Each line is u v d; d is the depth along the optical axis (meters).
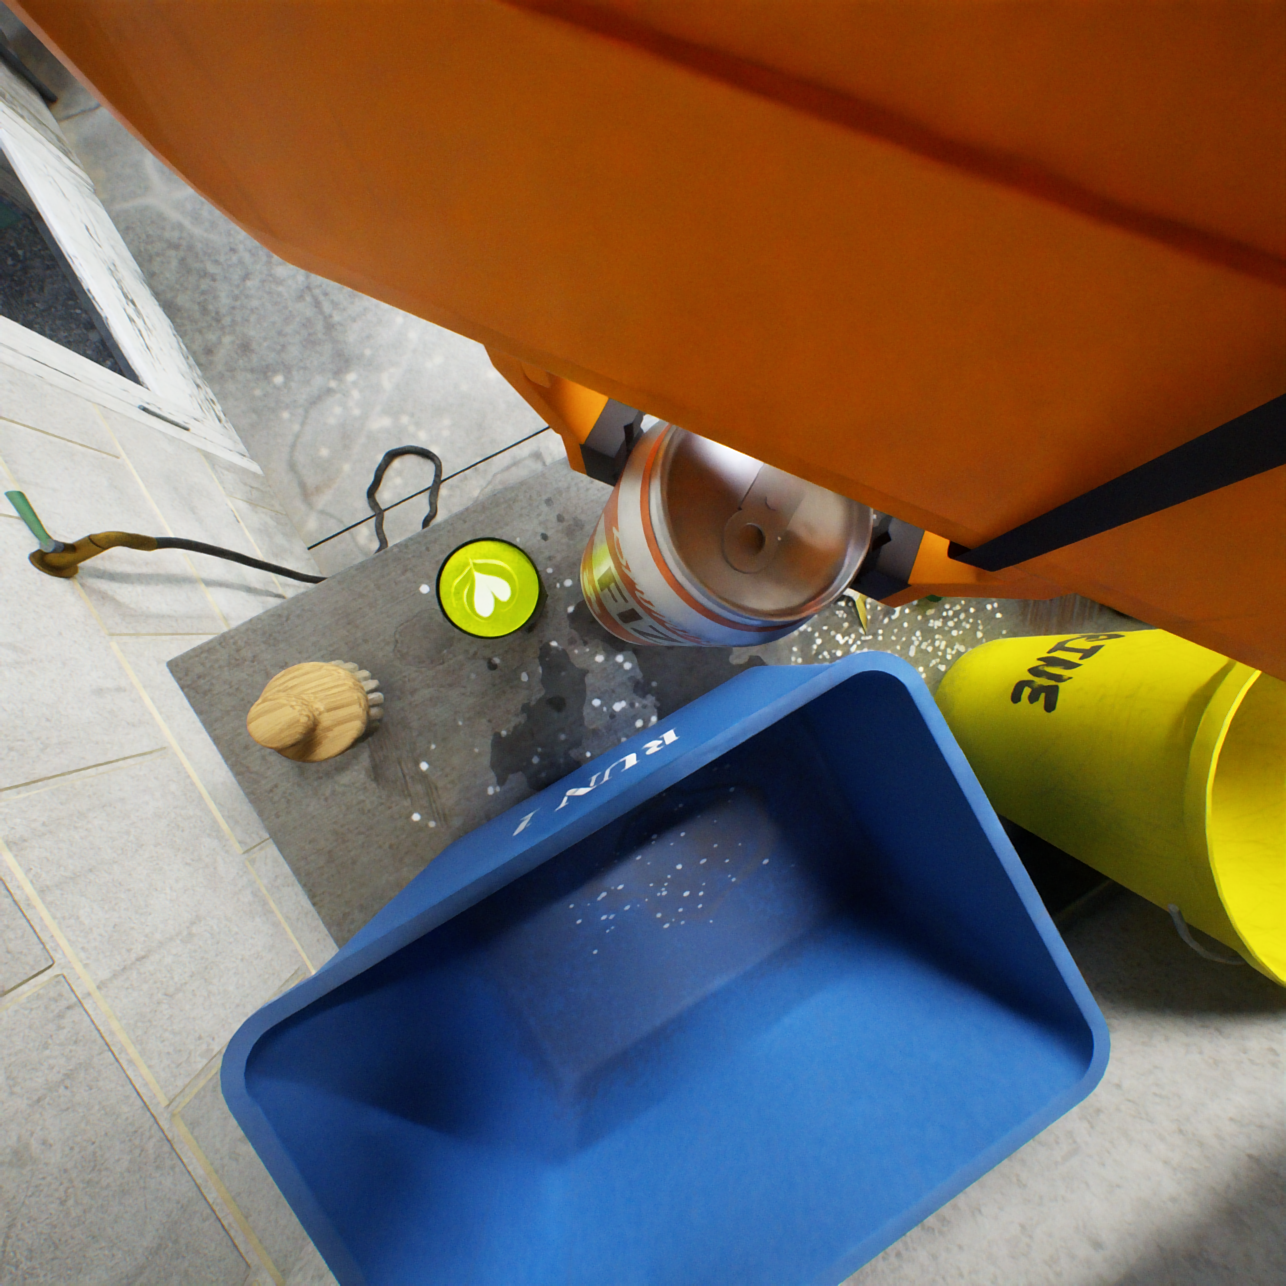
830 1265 0.245
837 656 0.457
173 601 0.762
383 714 0.413
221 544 0.935
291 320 1.233
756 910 0.440
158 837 0.568
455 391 1.274
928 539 0.095
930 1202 0.250
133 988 0.478
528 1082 0.379
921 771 0.285
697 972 0.433
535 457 1.294
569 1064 0.420
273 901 0.658
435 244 0.052
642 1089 0.380
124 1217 0.398
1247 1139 0.251
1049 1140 0.288
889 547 0.096
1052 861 0.439
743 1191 0.289
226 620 0.843
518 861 0.230
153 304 1.158
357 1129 0.249
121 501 0.769
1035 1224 0.261
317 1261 0.468
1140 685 0.284
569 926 0.422
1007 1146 0.255
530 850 0.231
